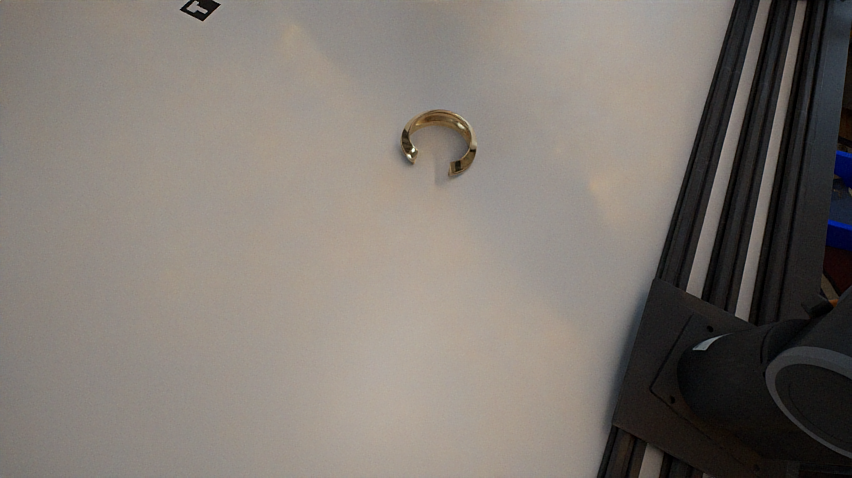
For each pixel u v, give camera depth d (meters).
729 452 0.326
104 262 0.367
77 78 0.434
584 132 0.468
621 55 0.517
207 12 0.482
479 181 0.432
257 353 0.351
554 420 0.352
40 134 0.407
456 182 0.429
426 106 0.461
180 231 0.384
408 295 0.381
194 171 0.407
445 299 0.383
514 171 0.440
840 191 1.473
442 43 0.498
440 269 0.393
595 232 0.422
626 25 0.538
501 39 0.509
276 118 0.438
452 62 0.488
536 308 0.387
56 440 0.315
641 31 0.536
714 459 0.327
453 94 0.471
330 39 0.484
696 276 0.414
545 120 0.469
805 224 0.453
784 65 0.508
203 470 0.316
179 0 0.486
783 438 0.294
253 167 0.415
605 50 0.518
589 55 0.512
